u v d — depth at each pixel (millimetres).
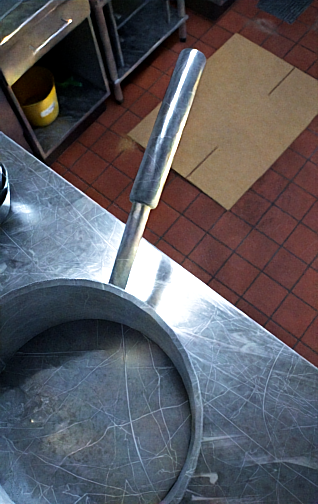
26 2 1721
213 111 2507
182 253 2240
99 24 2081
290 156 2374
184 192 2355
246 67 2594
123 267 355
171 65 2659
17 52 1762
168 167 362
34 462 379
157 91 2599
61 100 2420
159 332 354
